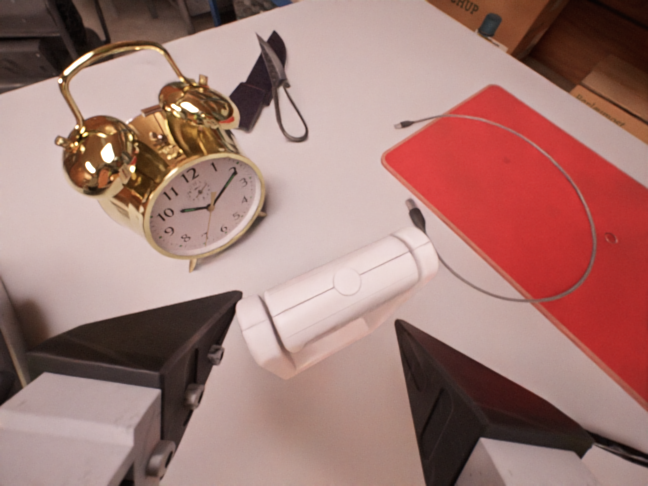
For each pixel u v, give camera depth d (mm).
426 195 297
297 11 437
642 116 514
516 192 312
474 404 61
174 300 227
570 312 254
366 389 213
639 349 245
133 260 238
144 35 1531
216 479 181
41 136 284
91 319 215
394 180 307
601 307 260
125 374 51
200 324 73
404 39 433
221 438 191
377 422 204
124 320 67
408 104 366
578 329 248
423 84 388
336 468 190
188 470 182
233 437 192
